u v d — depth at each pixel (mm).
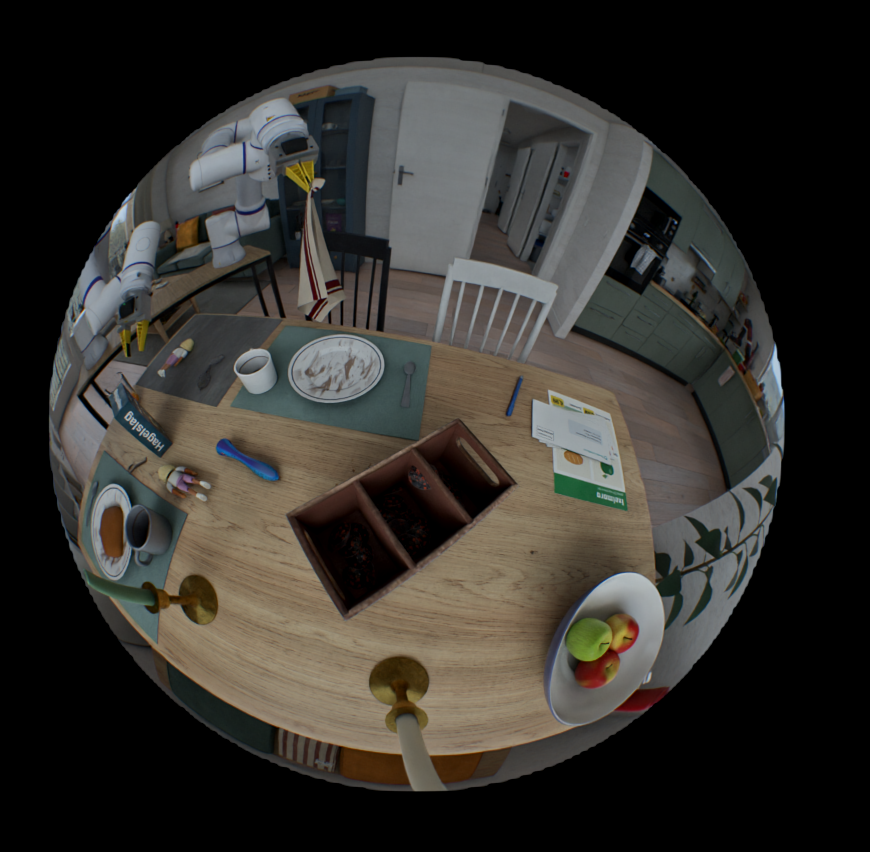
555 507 408
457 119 1080
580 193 1451
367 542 331
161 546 247
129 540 205
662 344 1962
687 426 1820
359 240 732
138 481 306
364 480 275
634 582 267
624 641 212
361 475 269
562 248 1993
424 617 293
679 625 404
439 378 545
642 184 749
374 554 323
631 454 503
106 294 232
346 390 475
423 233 2090
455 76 610
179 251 1860
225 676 179
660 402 1921
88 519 201
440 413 492
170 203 1466
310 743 233
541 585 329
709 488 1398
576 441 492
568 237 1875
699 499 1315
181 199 1500
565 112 696
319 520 286
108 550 191
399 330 1825
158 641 159
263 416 435
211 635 214
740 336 1209
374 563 316
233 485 354
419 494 345
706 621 256
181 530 291
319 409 457
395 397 496
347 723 181
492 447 463
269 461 389
